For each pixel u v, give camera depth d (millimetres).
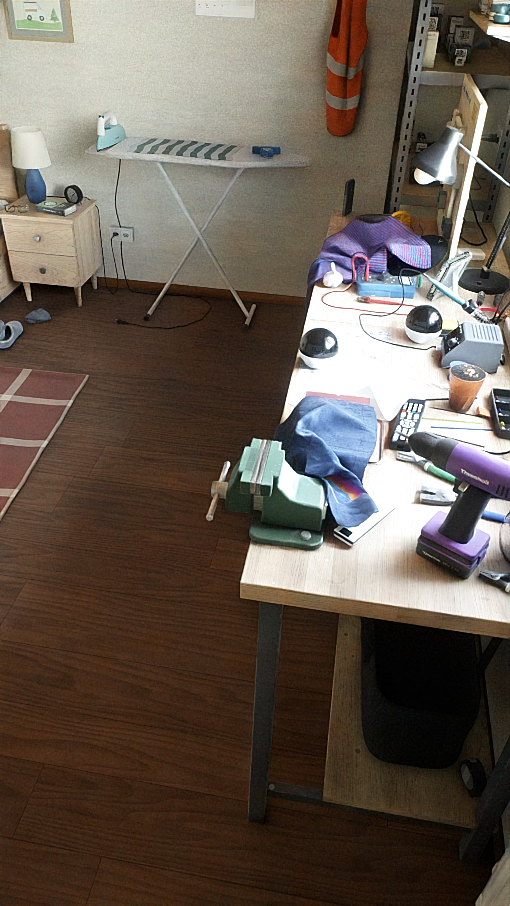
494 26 1810
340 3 3104
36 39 3411
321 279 2110
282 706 1922
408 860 1609
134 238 3967
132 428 2978
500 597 1112
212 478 2721
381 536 1217
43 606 2178
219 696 1940
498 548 1203
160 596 2227
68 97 3567
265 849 1618
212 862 1592
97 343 3583
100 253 4032
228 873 1574
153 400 3163
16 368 3332
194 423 3024
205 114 3505
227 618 2164
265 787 1560
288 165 3285
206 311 3933
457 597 1109
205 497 2627
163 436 2938
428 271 2109
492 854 1626
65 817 1661
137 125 3593
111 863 1583
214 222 3832
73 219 3573
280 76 3345
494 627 1083
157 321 3811
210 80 3408
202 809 1688
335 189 3617
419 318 1757
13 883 1543
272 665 1286
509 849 1270
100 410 3082
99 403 3127
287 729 1866
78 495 2612
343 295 2044
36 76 3533
